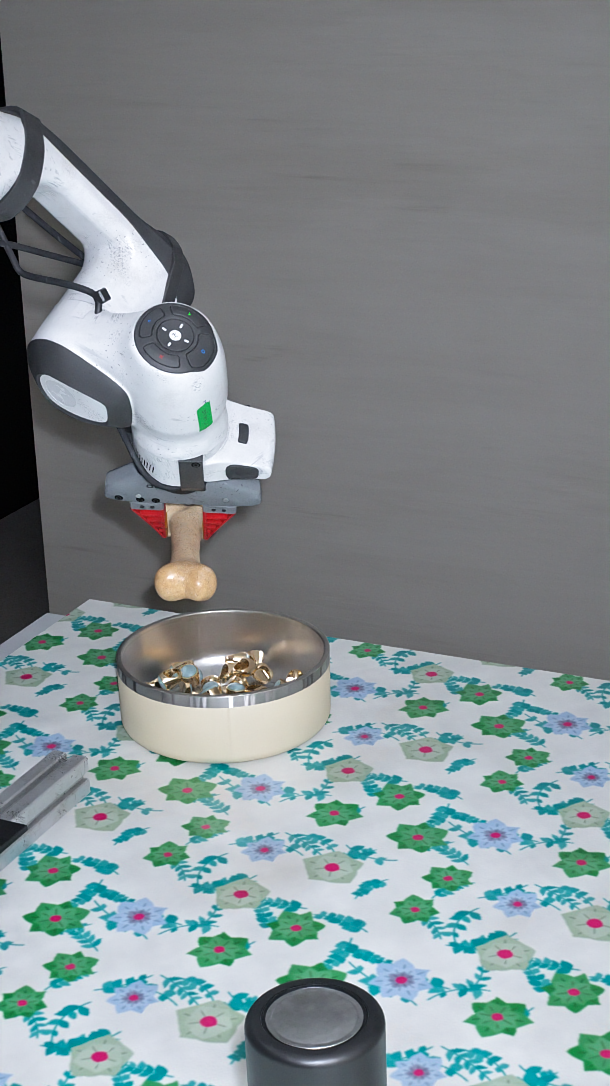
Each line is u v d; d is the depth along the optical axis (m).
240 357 3.537
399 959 1.329
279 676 1.806
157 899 1.421
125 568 3.859
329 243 3.359
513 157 3.136
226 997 1.288
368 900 1.411
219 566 3.743
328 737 1.696
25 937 1.371
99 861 1.481
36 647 1.927
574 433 3.272
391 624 3.601
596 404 3.232
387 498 3.500
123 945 1.357
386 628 3.610
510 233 3.189
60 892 1.435
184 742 1.635
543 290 3.200
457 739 1.684
